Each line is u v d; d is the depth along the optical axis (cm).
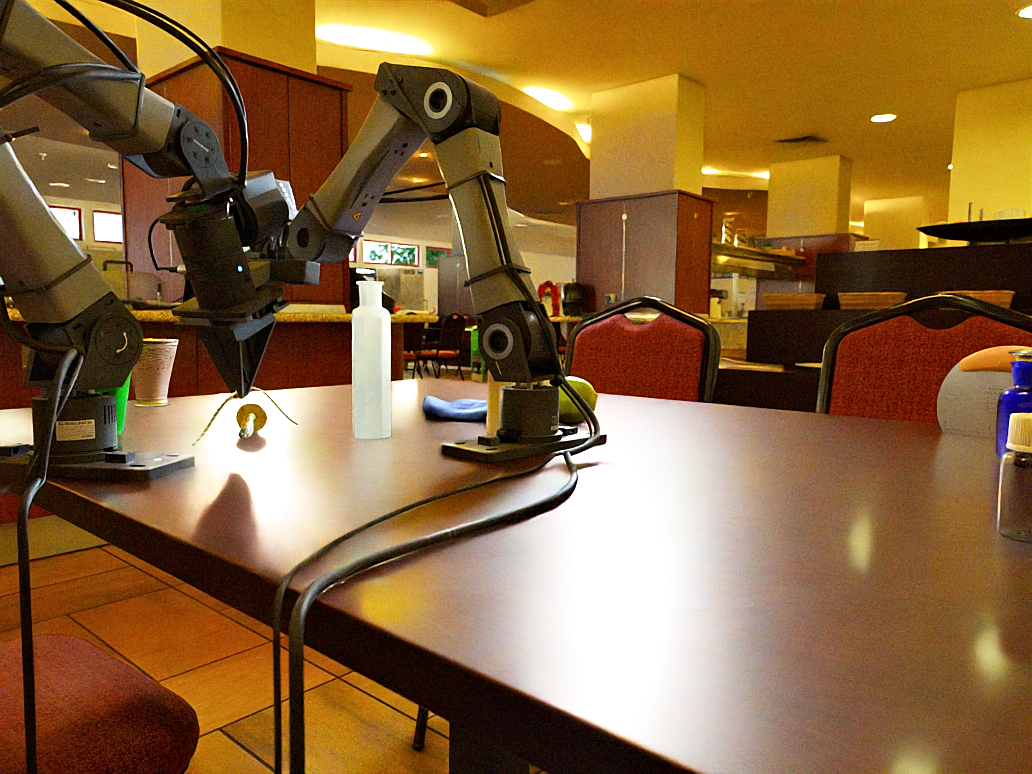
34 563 266.4
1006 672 30.2
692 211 593.5
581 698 27.6
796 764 23.7
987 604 37.4
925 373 133.4
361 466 69.5
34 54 59.7
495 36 504.3
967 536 49.2
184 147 72.2
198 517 51.6
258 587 40.5
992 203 606.5
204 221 76.2
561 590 38.4
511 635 32.9
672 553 44.7
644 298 174.5
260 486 61.0
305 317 318.3
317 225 90.5
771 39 505.8
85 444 65.0
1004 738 25.5
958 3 448.8
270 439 84.1
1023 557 45.0
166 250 336.7
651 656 31.1
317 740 157.0
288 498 57.1
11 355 255.7
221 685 179.9
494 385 85.9
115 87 66.0
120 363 66.7
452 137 79.5
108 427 66.7
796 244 883.3
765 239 904.9
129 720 77.3
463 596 37.5
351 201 88.4
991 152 605.1
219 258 78.0
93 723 76.4
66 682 84.4
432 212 1353.2
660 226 585.7
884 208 1164.2
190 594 237.8
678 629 33.8
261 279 85.6
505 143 725.6
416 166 841.5
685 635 33.2
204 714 166.9
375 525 50.0
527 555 44.0
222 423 96.0
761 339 325.4
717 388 310.3
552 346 79.0
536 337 77.4
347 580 39.6
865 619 35.3
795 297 320.1
